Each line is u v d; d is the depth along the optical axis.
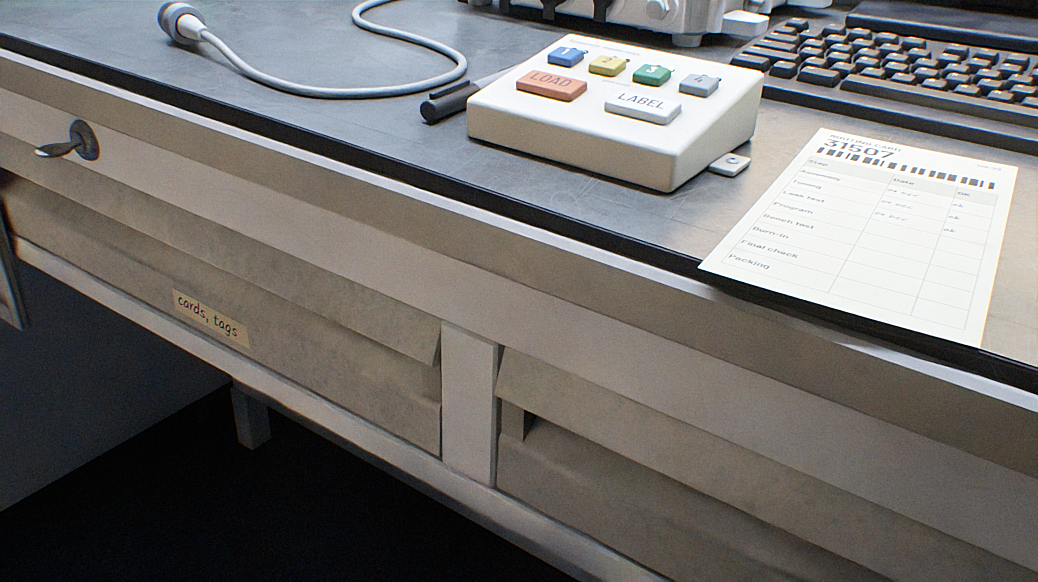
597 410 0.439
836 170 0.451
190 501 1.405
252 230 0.553
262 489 1.434
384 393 0.542
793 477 0.388
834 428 0.361
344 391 0.567
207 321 0.636
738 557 0.423
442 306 0.475
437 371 0.505
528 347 0.448
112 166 0.625
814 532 0.384
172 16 0.613
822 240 0.377
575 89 0.457
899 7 0.773
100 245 0.689
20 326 0.811
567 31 0.705
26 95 0.626
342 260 0.511
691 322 0.362
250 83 0.551
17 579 1.256
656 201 0.410
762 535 0.422
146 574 1.272
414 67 0.597
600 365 0.423
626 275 0.373
